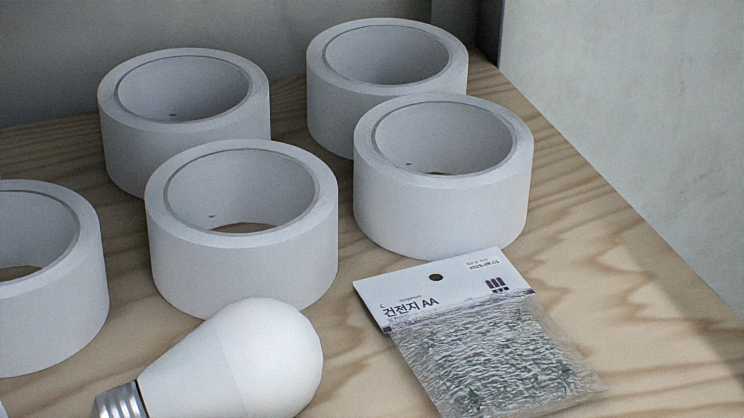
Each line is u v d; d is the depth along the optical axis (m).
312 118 0.781
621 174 1.061
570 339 0.638
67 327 0.609
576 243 0.704
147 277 0.672
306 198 0.682
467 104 0.730
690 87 1.036
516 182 0.679
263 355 0.548
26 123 0.824
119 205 0.725
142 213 0.719
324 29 0.872
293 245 0.625
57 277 0.592
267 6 0.845
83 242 0.615
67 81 0.819
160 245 0.636
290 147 0.689
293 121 0.805
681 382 0.613
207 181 0.689
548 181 0.754
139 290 0.663
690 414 0.595
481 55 0.882
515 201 0.687
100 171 0.754
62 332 0.608
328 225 0.643
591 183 0.754
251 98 0.732
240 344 0.549
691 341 0.638
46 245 0.666
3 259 0.672
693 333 0.643
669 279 0.679
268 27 0.854
